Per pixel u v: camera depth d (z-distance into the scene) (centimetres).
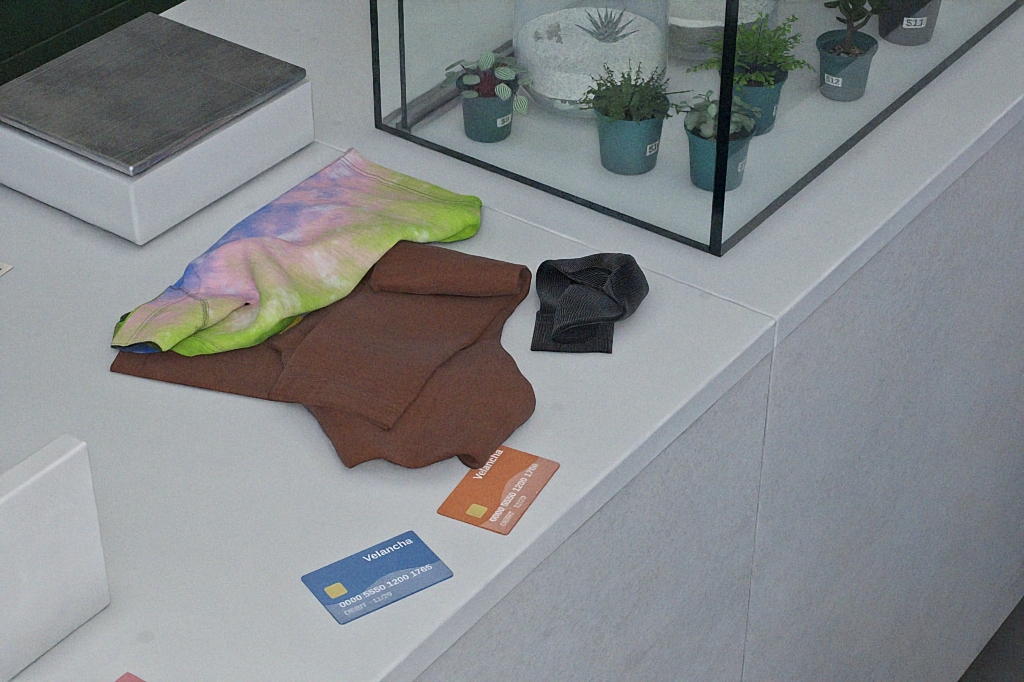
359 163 174.2
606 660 152.2
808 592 185.1
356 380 144.3
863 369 176.5
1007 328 207.8
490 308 155.2
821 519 181.1
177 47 176.6
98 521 125.1
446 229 162.2
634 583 151.5
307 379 144.4
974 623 238.2
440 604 129.1
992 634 247.2
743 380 155.2
